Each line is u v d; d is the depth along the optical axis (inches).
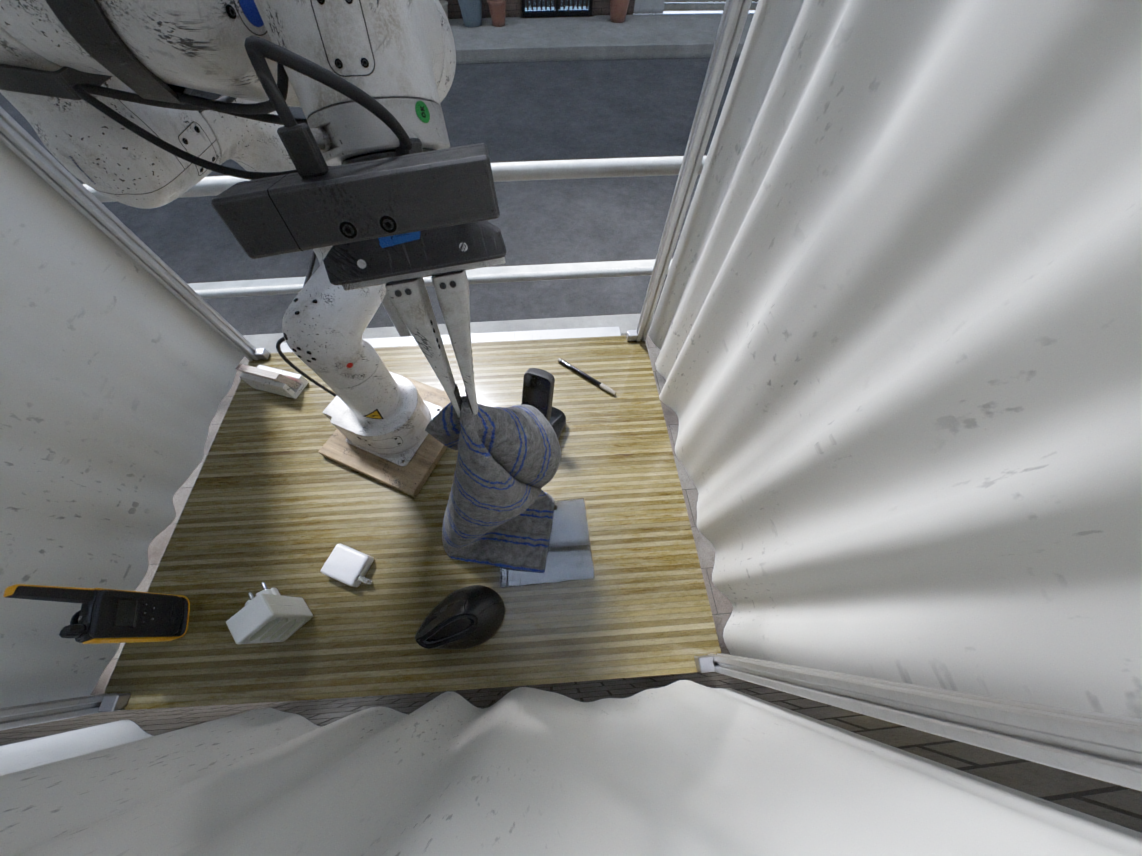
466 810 6.45
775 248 14.61
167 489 23.39
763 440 16.26
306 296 16.12
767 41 14.01
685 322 23.41
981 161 7.40
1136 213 5.43
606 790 8.42
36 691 16.38
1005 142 7.01
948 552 8.62
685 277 23.74
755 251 15.47
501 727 11.58
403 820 7.36
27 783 9.34
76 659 17.74
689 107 135.57
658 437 25.92
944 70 7.74
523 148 119.66
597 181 109.35
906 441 9.56
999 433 7.69
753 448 17.11
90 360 19.44
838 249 10.83
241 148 13.11
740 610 19.54
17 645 15.75
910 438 9.44
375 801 8.23
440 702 16.25
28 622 16.39
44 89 8.45
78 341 18.92
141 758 11.68
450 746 12.43
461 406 12.43
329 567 20.71
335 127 7.31
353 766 9.07
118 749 11.82
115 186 10.35
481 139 122.90
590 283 86.65
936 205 8.29
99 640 15.92
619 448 25.49
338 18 6.39
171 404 23.77
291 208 6.22
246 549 22.12
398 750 10.76
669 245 22.86
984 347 7.46
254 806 8.51
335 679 18.86
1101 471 5.97
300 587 21.06
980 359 7.58
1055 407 6.78
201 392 25.95
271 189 6.02
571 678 18.90
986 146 7.25
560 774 8.67
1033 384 6.95
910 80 9.04
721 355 19.75
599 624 20.13
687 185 19.70
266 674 18.96
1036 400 6.99
